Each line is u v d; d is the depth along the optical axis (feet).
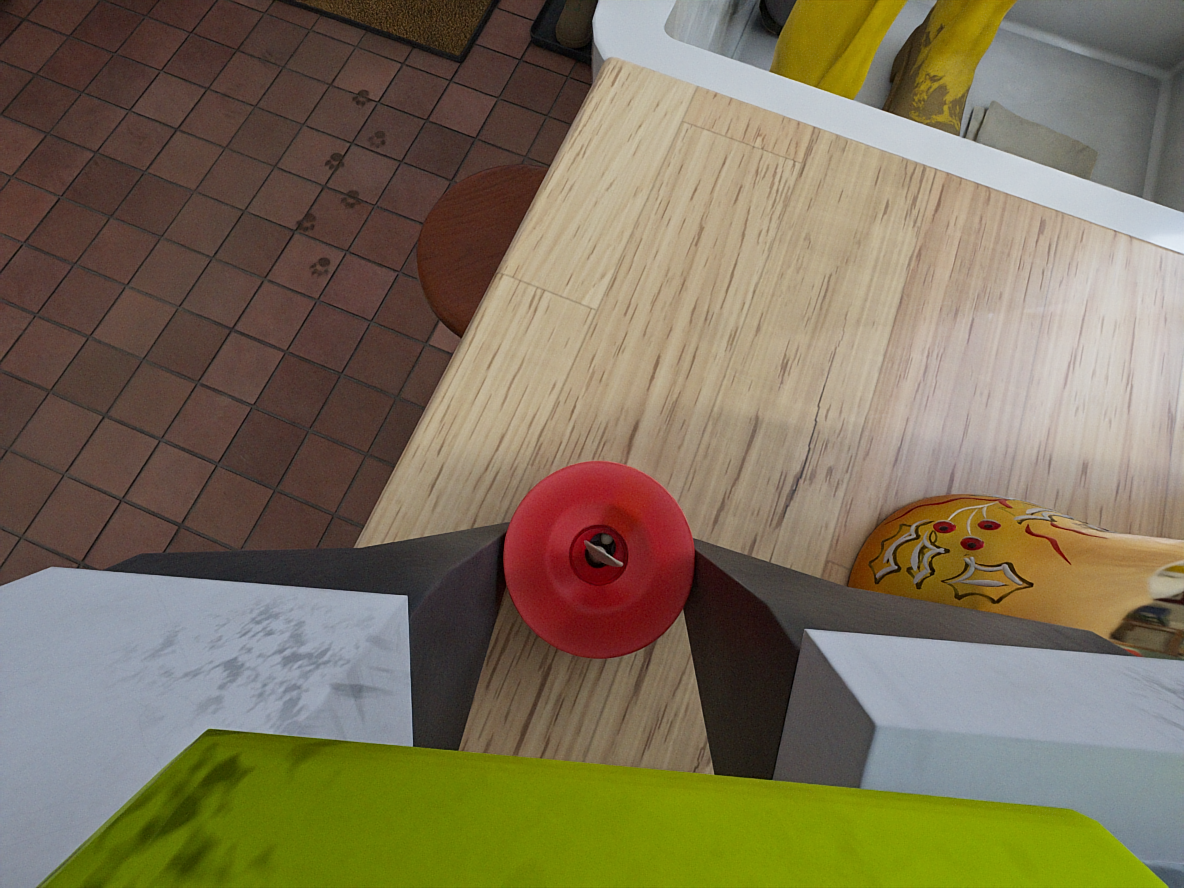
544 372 0.394
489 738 0.331
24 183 3.797
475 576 0.219
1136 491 0.383
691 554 0.270
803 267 0.423
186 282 3.626
